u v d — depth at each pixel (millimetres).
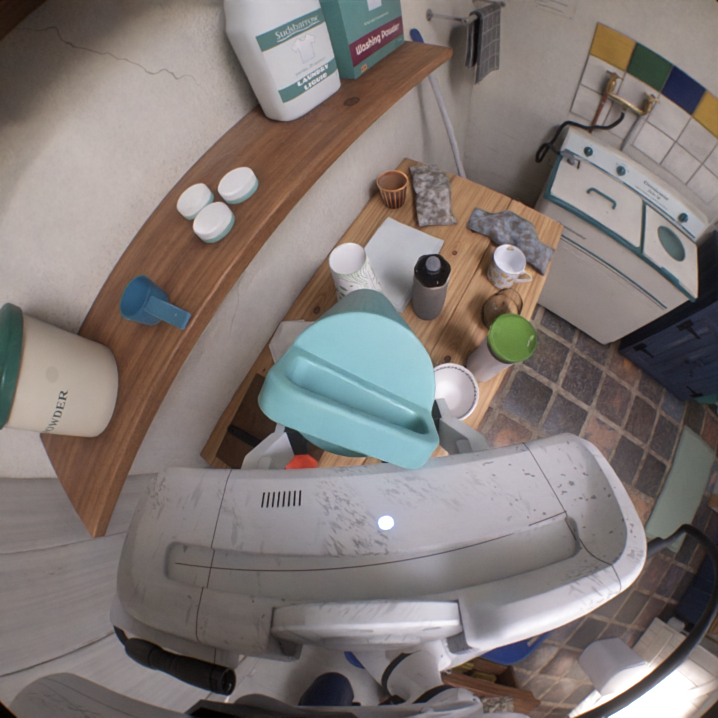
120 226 294
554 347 1448
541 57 653
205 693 169
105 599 210
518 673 946
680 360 990
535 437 1356
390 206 801
